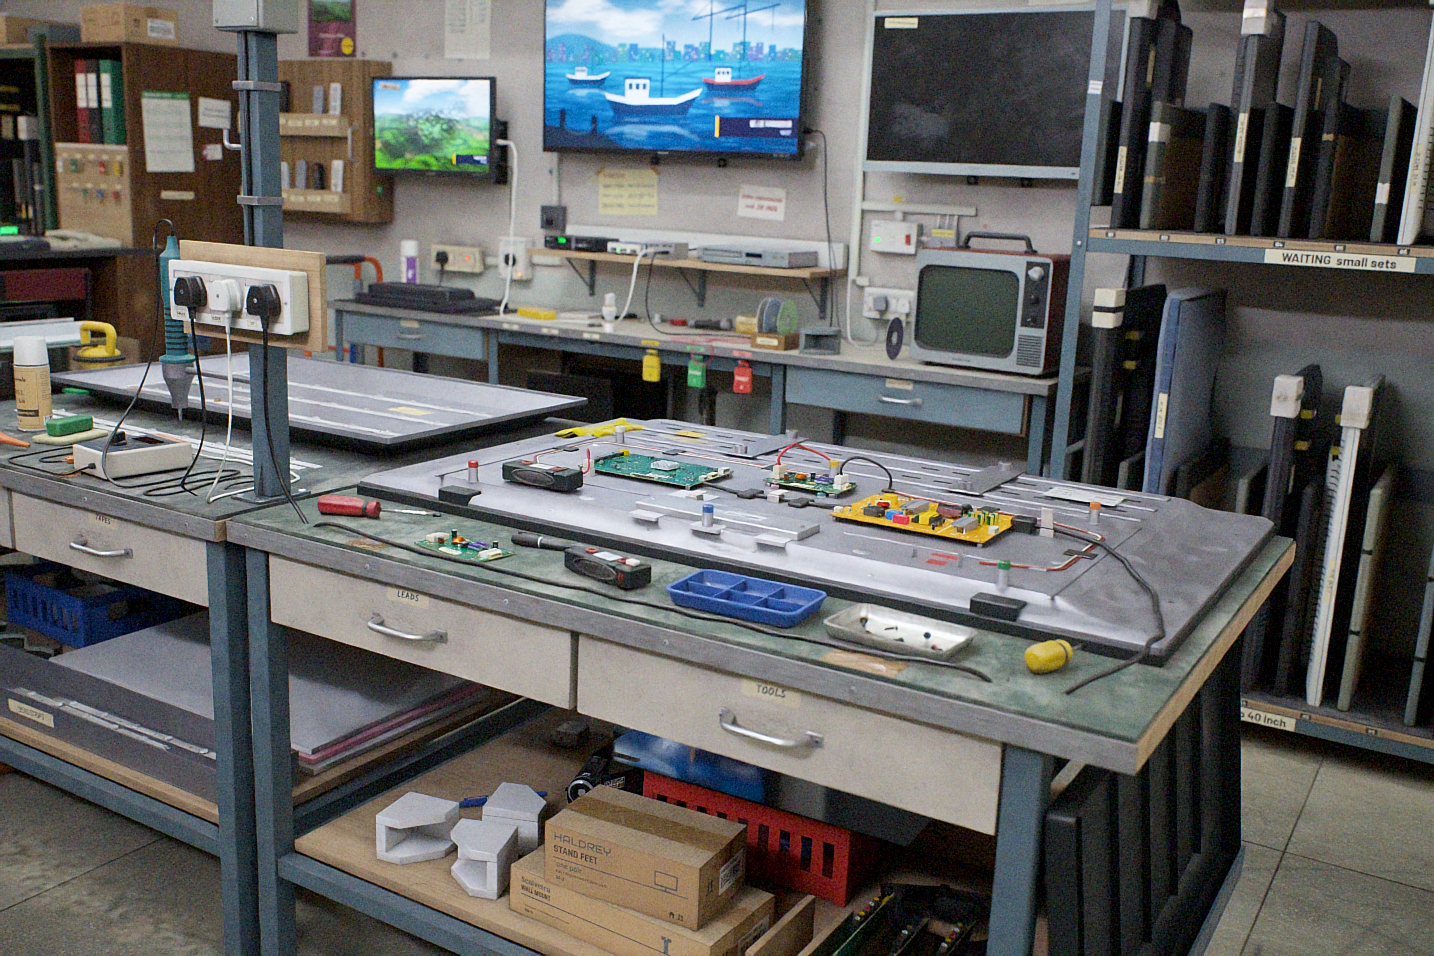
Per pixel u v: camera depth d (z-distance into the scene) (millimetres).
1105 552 1762
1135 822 1761
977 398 3544
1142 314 3425
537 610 1658
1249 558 1892
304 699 2530
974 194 3910
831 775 1507
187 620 2929
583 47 4349
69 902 2359
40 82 5293
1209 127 3056
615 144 4350
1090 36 3515
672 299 4518
